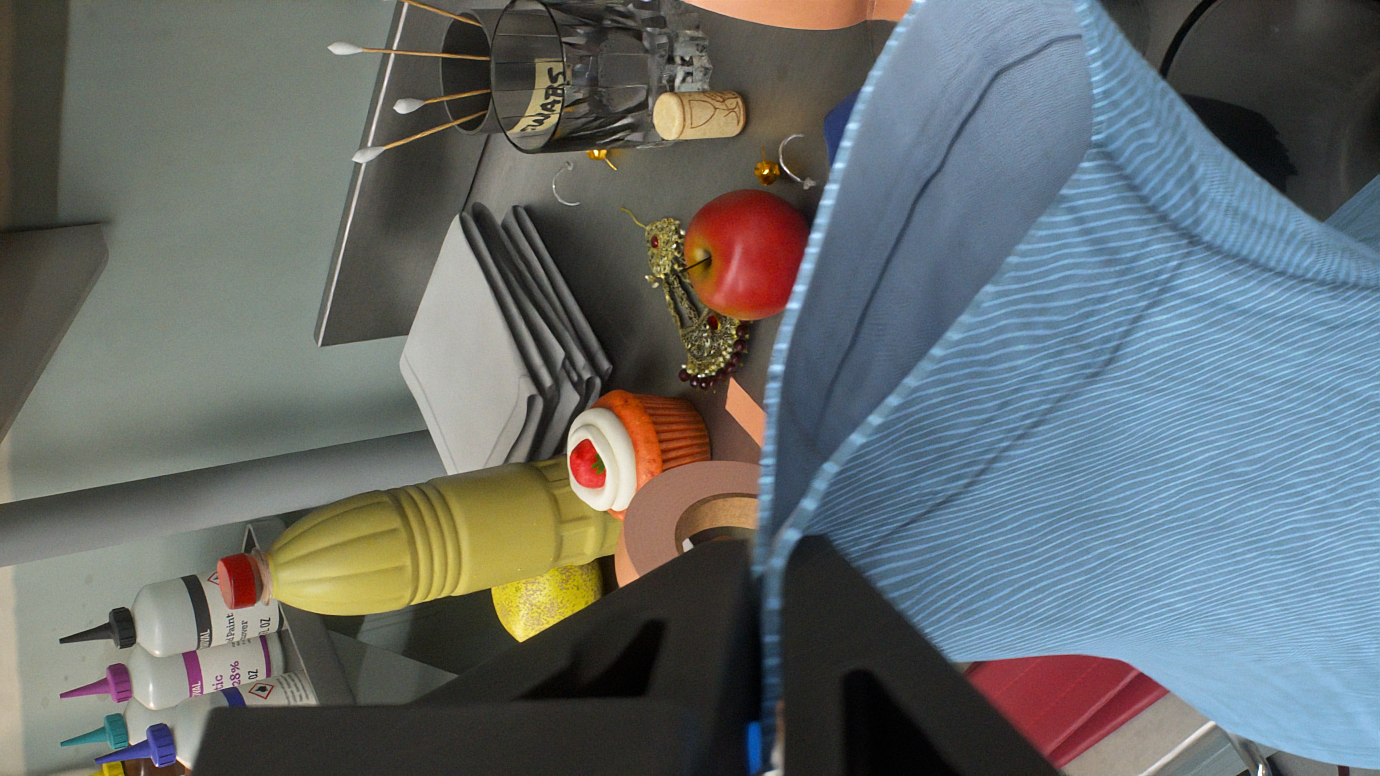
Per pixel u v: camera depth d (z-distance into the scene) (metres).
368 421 1.171
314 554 0.724
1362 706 0.238
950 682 0.109
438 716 0.082
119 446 1.036
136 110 0.797
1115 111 0.145
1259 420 0.163
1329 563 0.179
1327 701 0.235
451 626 1.569
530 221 0.903
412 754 0.080
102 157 0.812
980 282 0.205
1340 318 0.171
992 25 0.177
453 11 0.834
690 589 0.114
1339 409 0.170
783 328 0.157
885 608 0.117
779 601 0.120
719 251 0.641
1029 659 0.577
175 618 1.077
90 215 0.843
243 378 1.045
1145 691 0.537
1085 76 0.186
